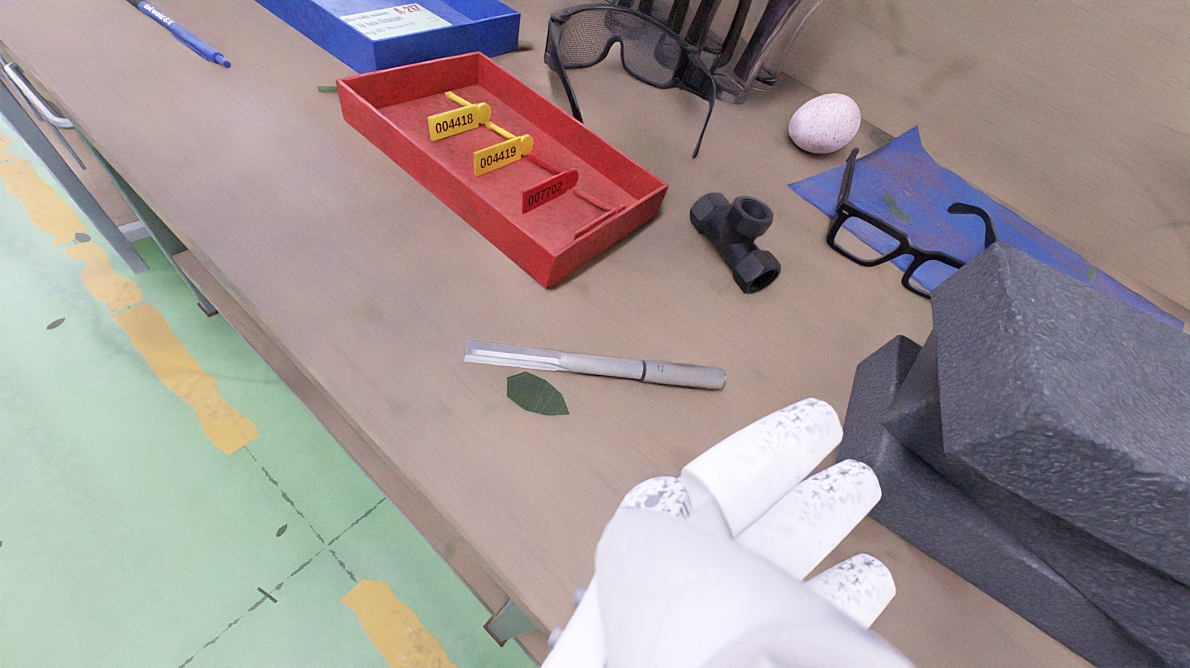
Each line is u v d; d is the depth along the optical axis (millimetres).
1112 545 168
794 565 81
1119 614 193
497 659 819
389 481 764
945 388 191
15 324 942
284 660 747
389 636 799
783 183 441
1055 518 193
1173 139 457
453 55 401
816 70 615
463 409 221
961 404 178
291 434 953
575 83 453
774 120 527
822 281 361
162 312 1035
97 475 828
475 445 212
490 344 235
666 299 303
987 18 492
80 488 811
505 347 236
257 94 319
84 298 1009
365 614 808
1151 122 460
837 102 452
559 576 188
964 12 501
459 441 211
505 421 222
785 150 486
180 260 905
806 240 391
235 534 829
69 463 828
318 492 903
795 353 304
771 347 301
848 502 86
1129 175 489
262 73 335
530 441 220
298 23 373
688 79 469
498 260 285
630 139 416
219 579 786
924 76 550
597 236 287
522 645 683
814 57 609
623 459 227
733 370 281
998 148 543
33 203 1112
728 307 314
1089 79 470
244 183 269
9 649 677
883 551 233
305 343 220
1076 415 147
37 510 778
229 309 871
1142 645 201
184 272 923
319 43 372
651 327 284
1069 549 195
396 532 896
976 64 516
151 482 842
